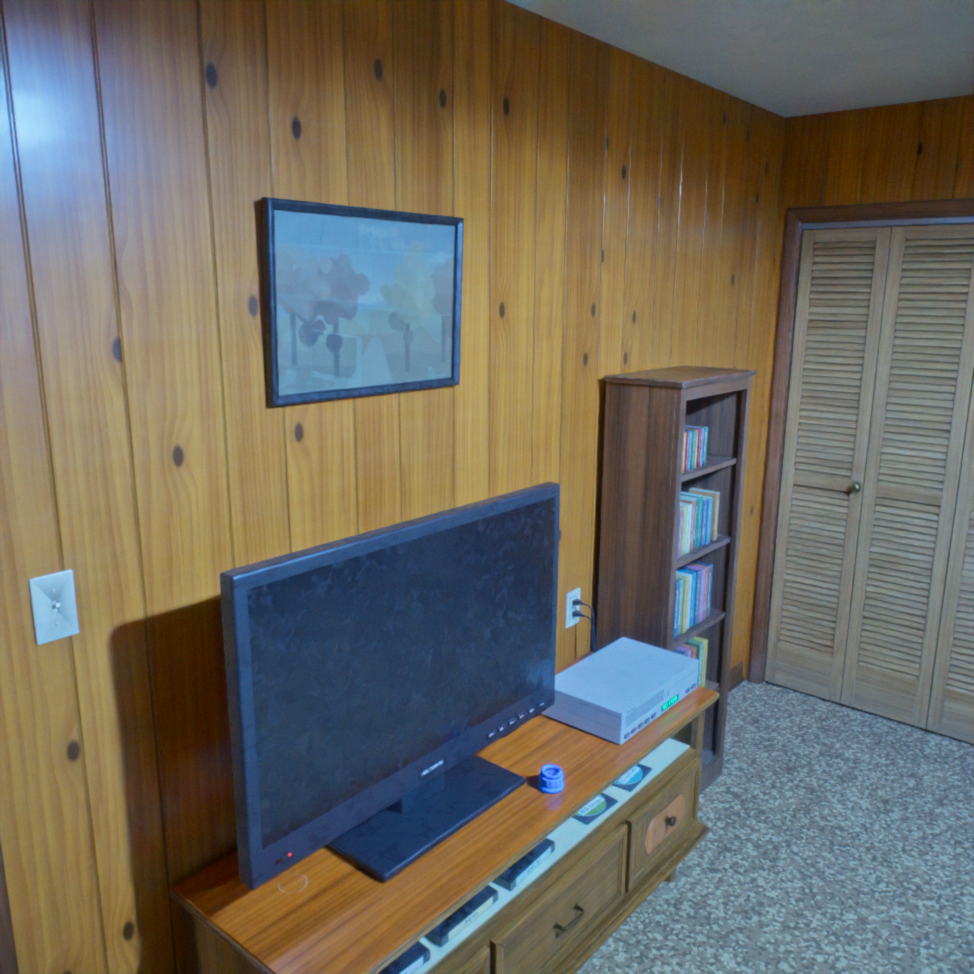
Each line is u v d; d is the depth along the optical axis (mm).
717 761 3107
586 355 2569
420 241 1944
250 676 1459
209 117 1525
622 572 2695
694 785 2516
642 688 2311
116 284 1441
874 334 3344
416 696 1802
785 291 3513
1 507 1353
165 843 1682
